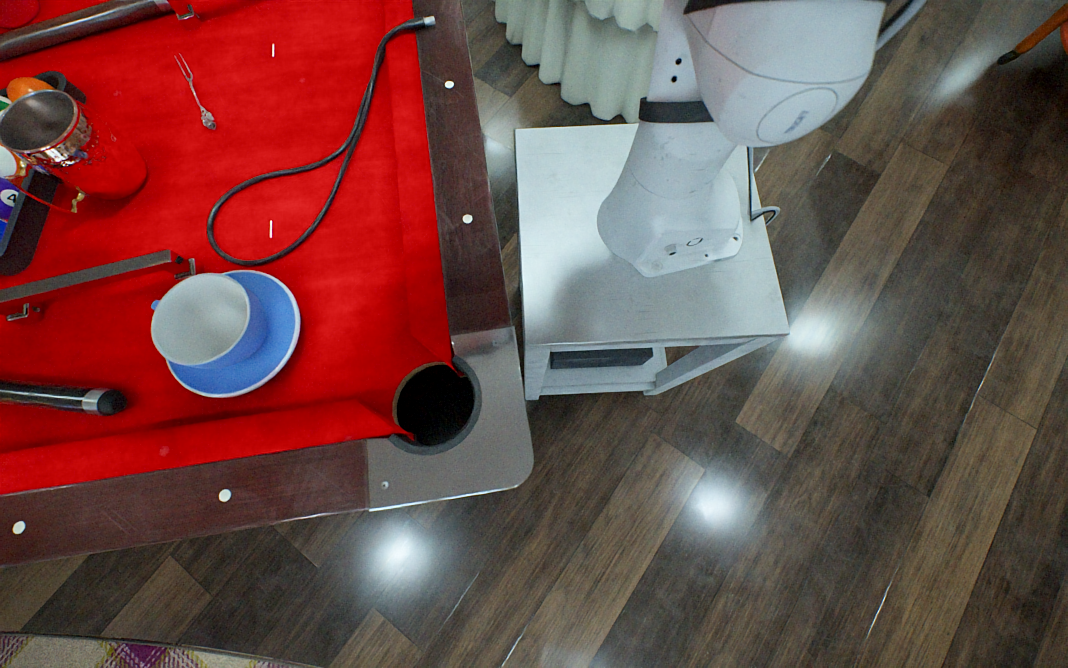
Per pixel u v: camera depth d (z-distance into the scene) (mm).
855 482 1135
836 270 1307
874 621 1045
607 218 606
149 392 457
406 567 1094
